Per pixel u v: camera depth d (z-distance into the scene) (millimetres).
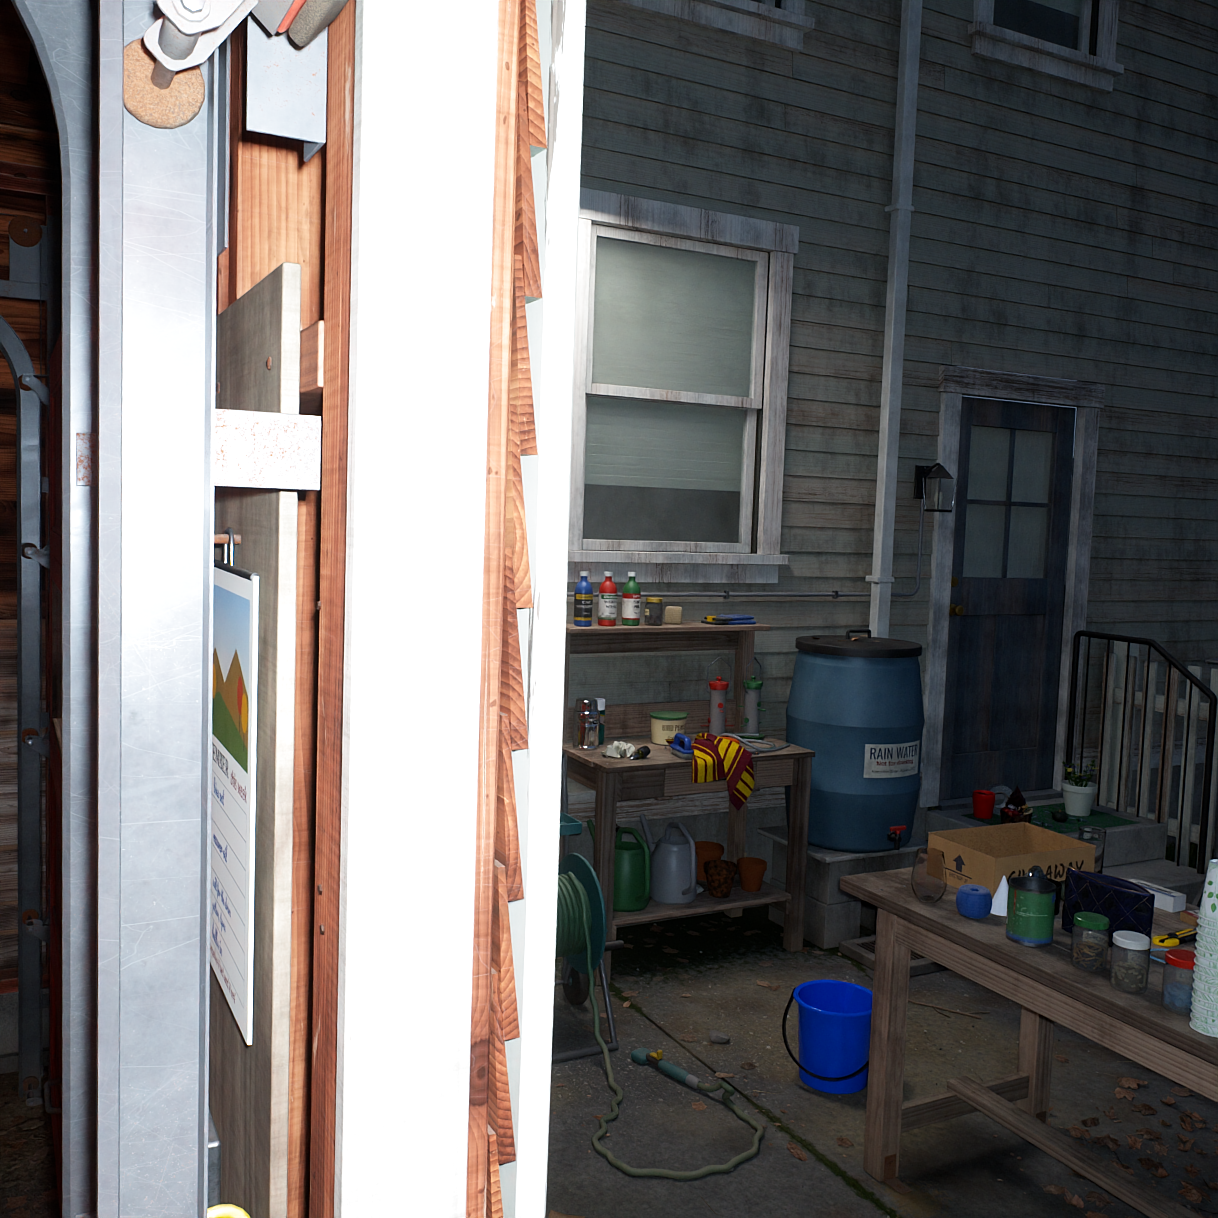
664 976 4517
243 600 796
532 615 696
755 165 5067
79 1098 1018
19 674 3328
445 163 624
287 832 760
